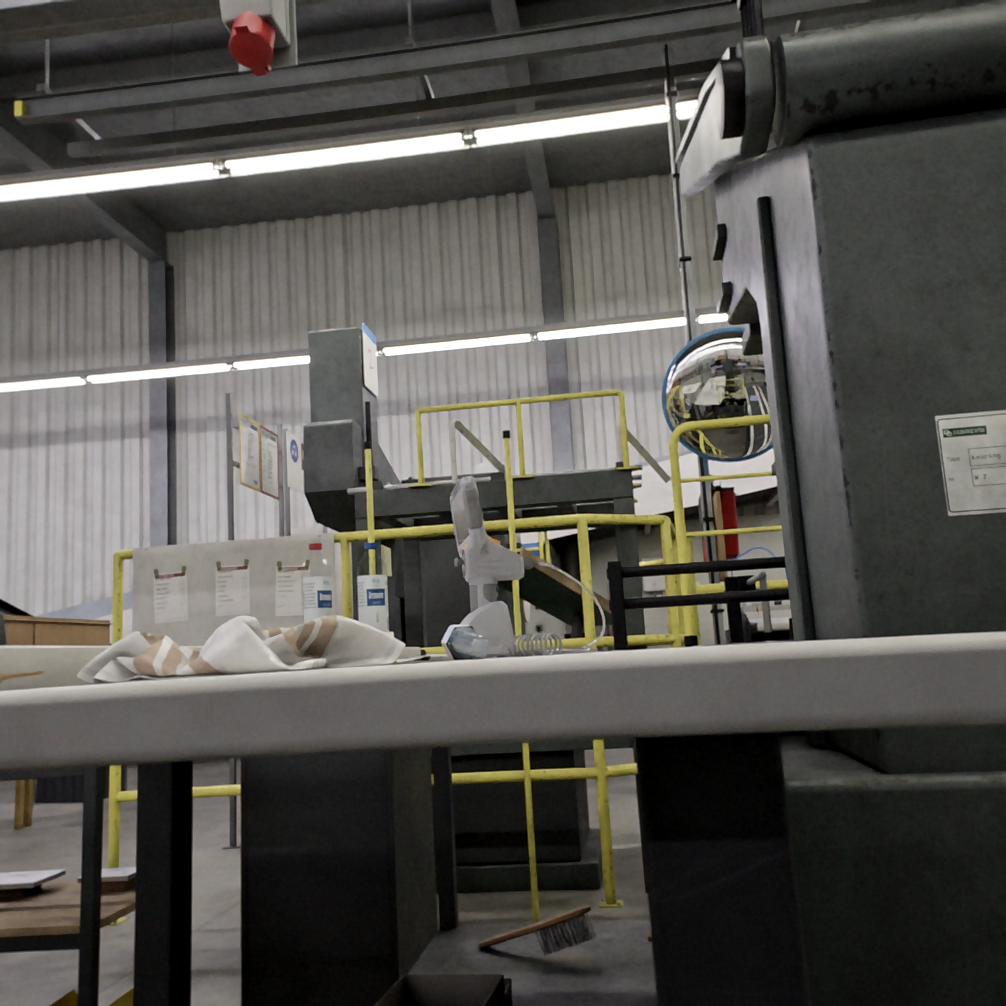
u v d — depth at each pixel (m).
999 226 1.100
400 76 4.950
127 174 6.030
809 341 1.202
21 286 12.999
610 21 4.810
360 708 0.238
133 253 12.855
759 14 2.127
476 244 12.229
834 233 1.124
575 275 11.990
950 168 1.117
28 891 2.382
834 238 1.123
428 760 2.903
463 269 12.242
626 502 4.119
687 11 4.776
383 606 2.772
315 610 2.695
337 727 0.238
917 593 1.053
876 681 0.223
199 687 0.245
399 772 2.554
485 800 4.131
